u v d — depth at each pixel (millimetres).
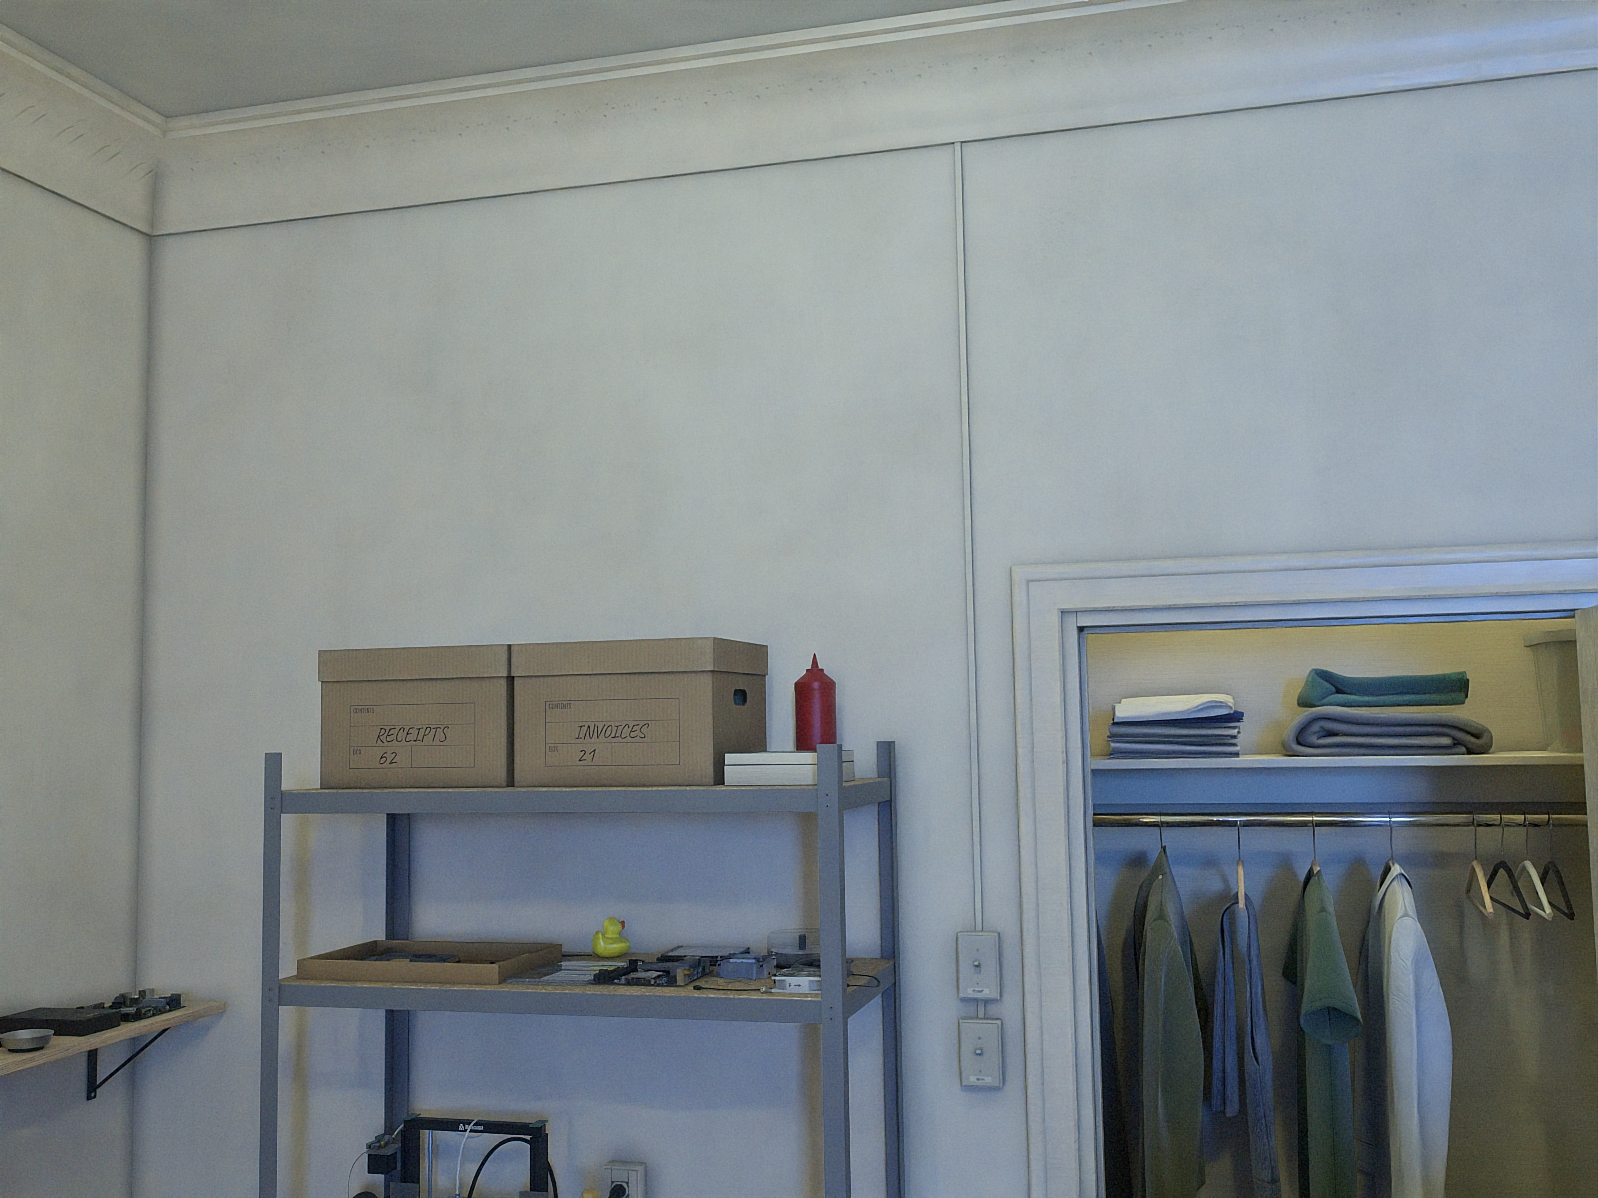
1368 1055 3420
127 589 3429
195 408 3485
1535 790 3382
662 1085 3071
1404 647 3496
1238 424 2882
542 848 3179
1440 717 3164
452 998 2689
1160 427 2919
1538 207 2775
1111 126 2989
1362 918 3474
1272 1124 3106
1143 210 2960
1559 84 2782
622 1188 3011
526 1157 3134
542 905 3169
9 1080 3044
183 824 3406
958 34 2952
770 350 3136
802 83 3093
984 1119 2901
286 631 3377
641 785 2735
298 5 2867
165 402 3507
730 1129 3028
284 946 3317
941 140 3061
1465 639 3464
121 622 3406
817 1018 2517
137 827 3429
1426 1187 2830
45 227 3231
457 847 3229
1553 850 3383
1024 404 2990
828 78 3076
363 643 3325
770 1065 3017
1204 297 2917
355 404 3378
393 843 3239
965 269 3043
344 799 2775
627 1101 3087
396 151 3348
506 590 3247
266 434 3431
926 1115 2930
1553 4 2752
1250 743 3567
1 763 3057
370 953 3042
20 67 3019
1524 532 2737
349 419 3378
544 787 2771
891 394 3062
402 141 3336
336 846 3303
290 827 3336
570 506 3224
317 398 3404
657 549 3165
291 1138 3276
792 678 3068
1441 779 3433
